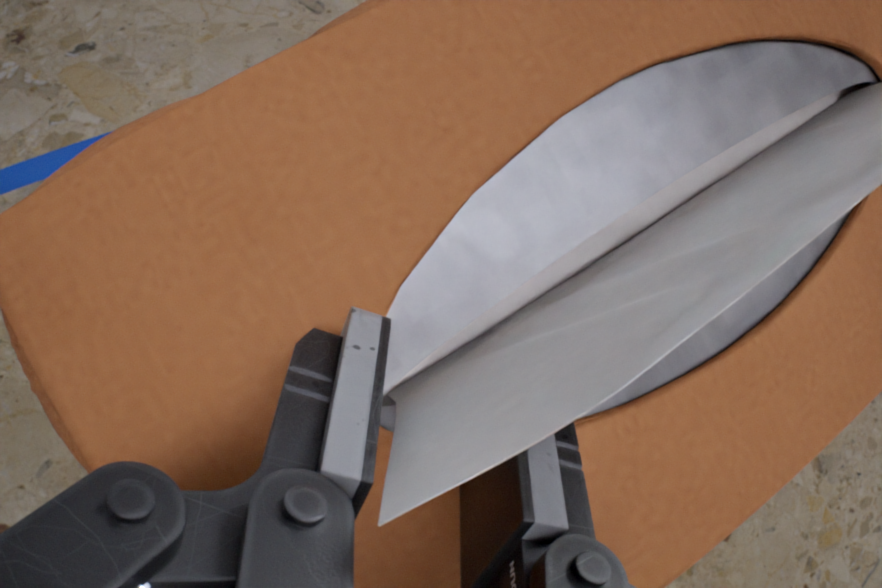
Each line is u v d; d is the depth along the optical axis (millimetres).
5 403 268
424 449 84
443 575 122
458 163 127
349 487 81
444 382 116
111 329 112
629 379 66
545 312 117
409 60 126
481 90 129
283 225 119
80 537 58
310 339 103
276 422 87
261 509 70
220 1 377
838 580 386
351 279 121
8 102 313
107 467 66
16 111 313
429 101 126
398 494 72
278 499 72
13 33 325
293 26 388
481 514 99
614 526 130
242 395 116
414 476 75
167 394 113
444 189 126
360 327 104
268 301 118
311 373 97
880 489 425
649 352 69
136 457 111
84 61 335
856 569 394
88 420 110
